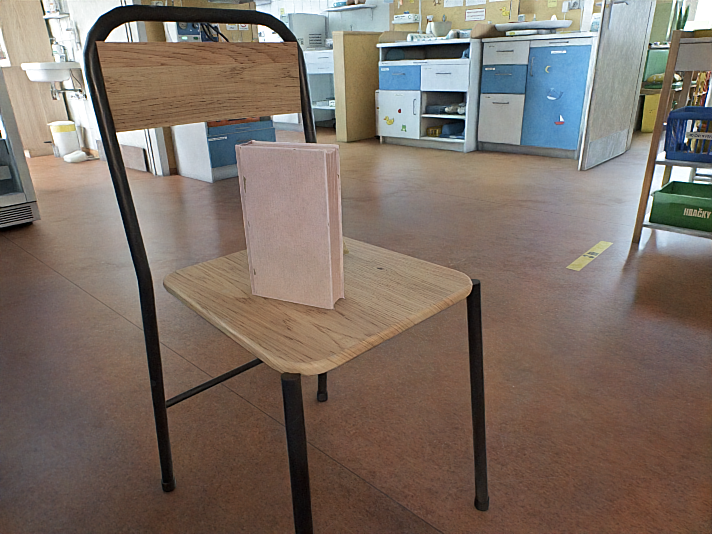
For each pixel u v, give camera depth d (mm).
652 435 1070
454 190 3106
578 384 1242
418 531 868
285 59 882
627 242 2165
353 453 1045
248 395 1239
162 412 883
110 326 1591
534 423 1115
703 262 1937
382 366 1340
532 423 1115
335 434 1100
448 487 955
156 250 2241
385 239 2291
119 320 1627
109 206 2982
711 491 929
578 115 3753
